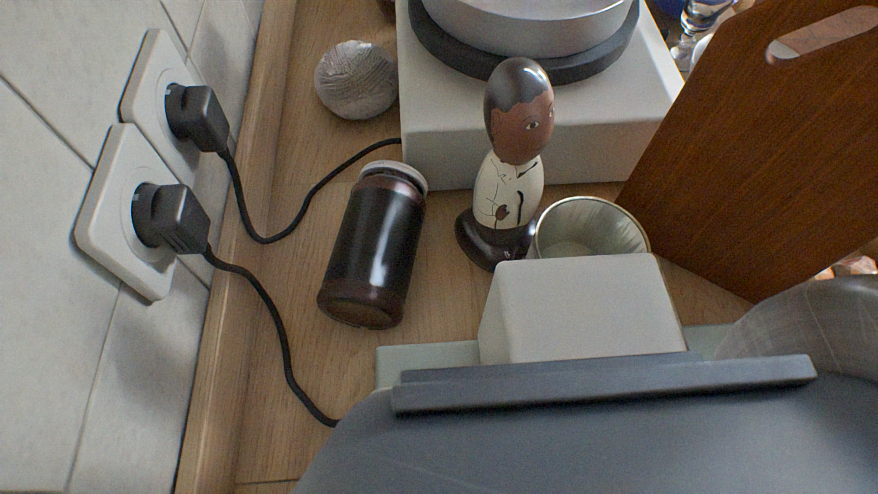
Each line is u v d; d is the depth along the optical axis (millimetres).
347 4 677
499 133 324
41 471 201
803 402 99
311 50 626
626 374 103
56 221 219
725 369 104
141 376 280
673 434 92
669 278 459
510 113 309
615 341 233
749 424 93
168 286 299
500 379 103
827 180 316
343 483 87
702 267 448
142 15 302
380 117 565
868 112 272
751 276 420
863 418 93
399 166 438
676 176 387
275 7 563
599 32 397
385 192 419
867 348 117
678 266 466
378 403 111
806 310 136
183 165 328
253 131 462
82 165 239
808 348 136
